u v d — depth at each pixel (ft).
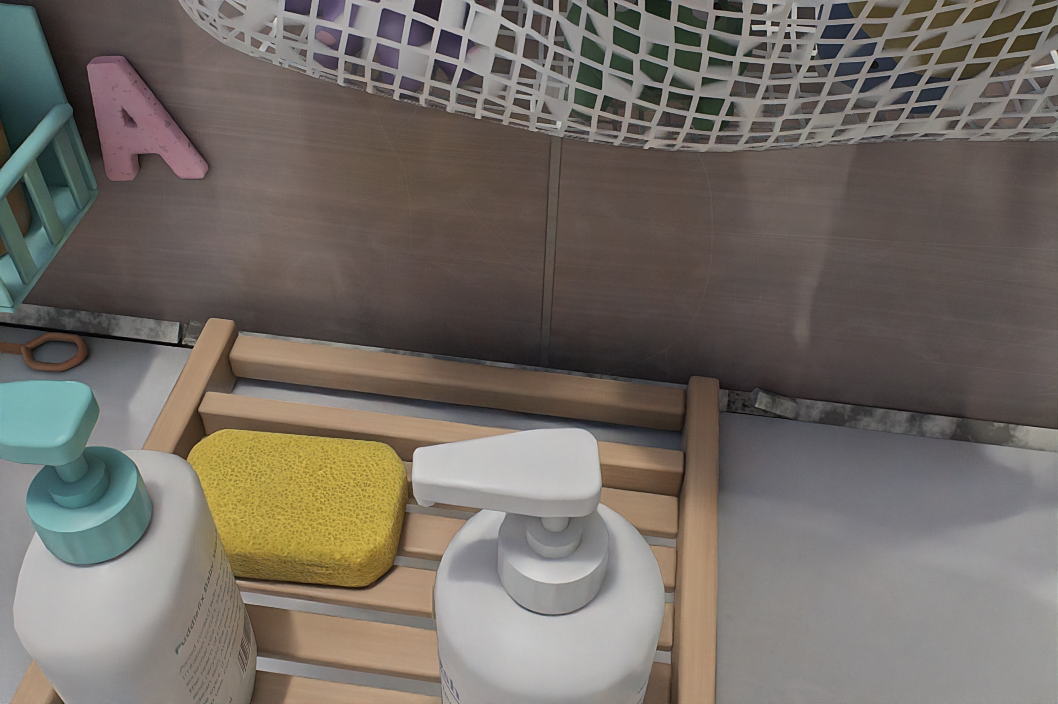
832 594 1.751
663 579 1.533
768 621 1.858
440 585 1.033
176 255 1.774
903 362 1.714
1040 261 1.523
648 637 1.000
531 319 1.765
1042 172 1.413
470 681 1.004
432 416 1.796
